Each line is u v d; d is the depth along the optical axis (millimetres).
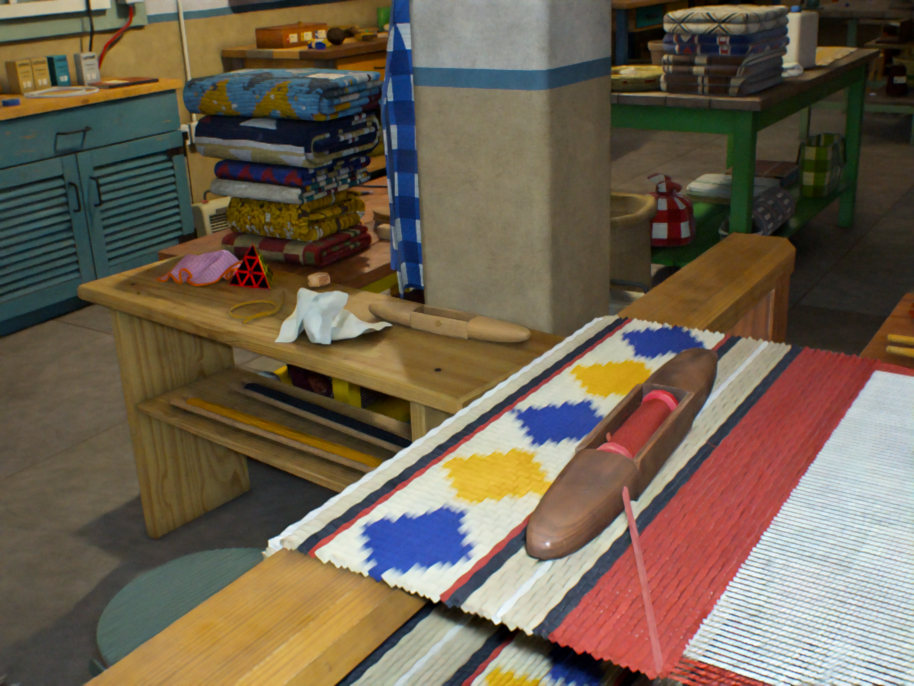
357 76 2205
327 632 573
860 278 3703
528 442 753
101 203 3648
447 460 731
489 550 622
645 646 528
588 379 851
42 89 3757
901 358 1718
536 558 611
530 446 747
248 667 537
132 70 4219
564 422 778
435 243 2055
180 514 2271
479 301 2042
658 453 686
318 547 631
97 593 2052
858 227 4330
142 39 4235
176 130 3941
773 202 3501
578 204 2002
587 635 539
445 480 704
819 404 792
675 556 606
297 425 1995
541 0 1776
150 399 2140
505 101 1866
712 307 1038
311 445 1871
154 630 1381
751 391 821
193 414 2062
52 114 3466
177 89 4431
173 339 2165
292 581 609
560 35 1836
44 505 2393
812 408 782
